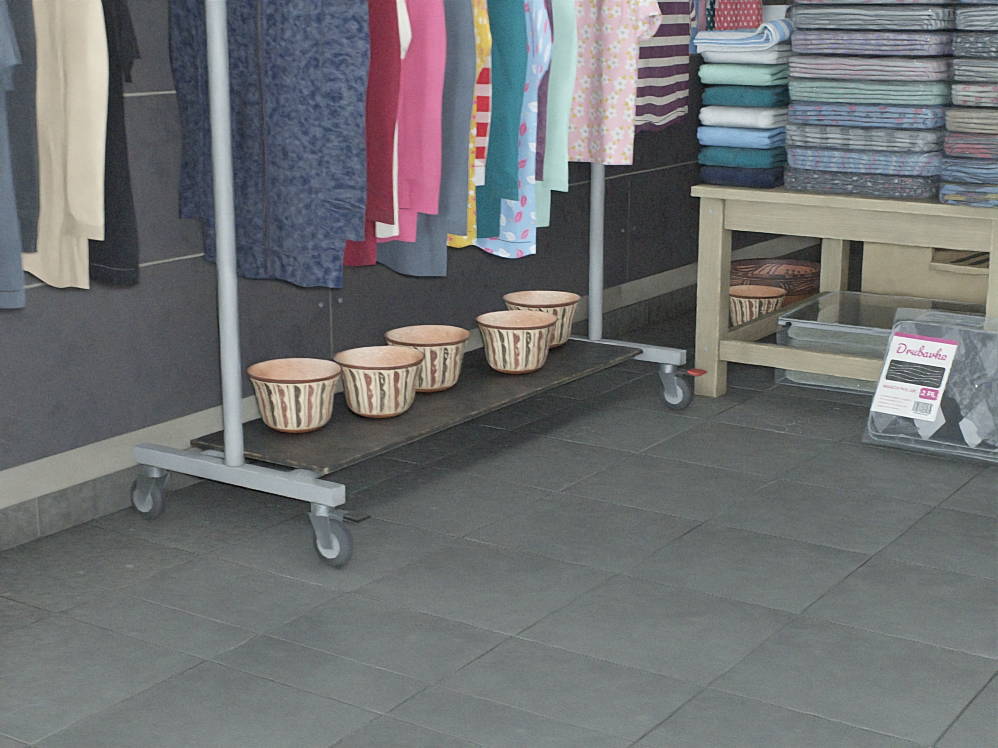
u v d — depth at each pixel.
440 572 2.474
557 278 3.897
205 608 2.329
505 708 2.004
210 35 2.409
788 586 2.416
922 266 4.146
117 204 2.099
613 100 3.197
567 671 2.113
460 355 3.002
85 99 2.025
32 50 1.908
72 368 2.640
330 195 2.467
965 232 3.165
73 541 2.613
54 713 1.991
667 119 3.801
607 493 2.864
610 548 2.580
